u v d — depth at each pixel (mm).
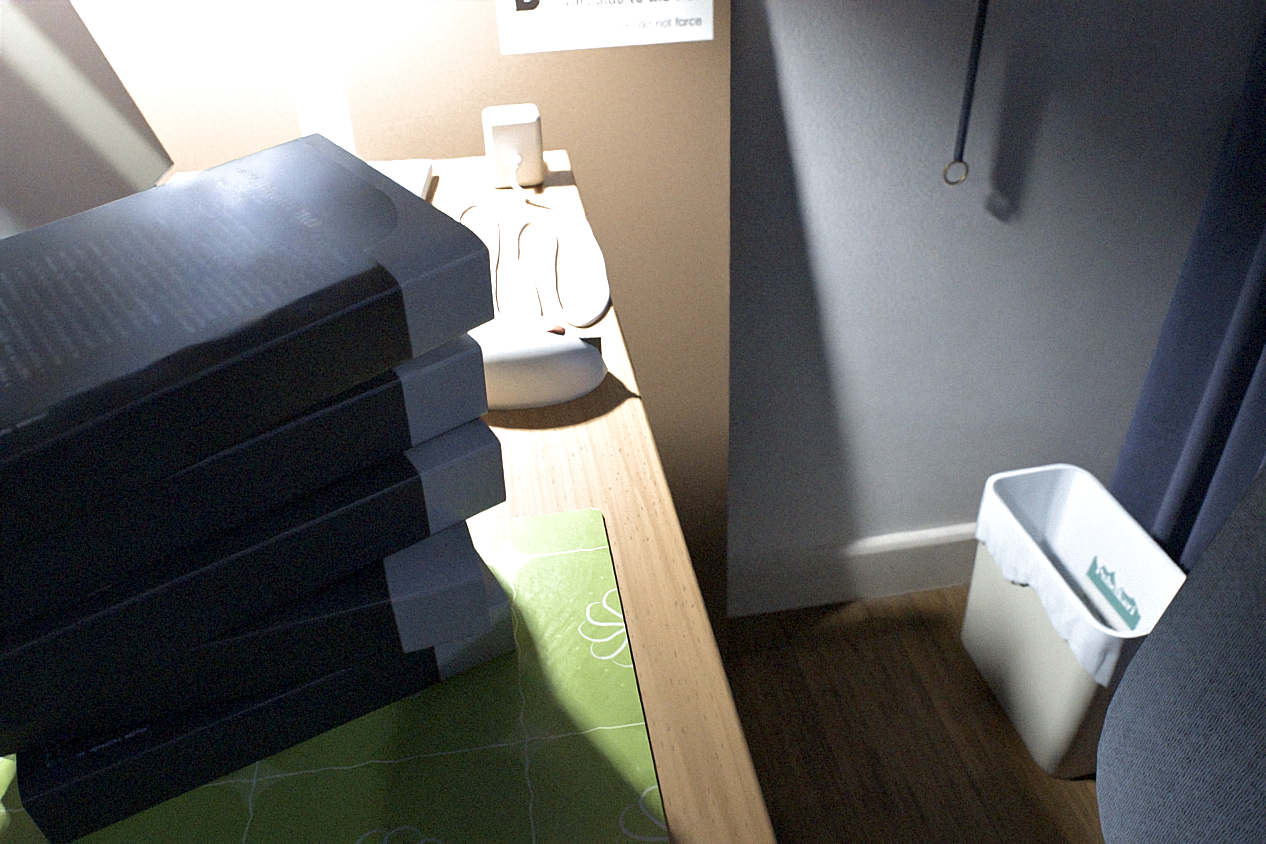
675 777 323
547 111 910
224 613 289
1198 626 362
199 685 302
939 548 1357
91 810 299
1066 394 1253
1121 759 408
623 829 306
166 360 243
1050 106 1016
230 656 299
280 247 285
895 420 1230
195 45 833
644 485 452
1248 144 1013
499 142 739
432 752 332
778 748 1185
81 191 644
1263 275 1021
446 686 355
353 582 313
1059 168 1060
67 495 234
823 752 1179
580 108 913
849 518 1316
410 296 276
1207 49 1006
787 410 1193
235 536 286
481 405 331
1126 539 1116
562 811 311
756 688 1263
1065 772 1124
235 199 310
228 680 305
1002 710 1221
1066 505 1221
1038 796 1118
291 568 297
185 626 282
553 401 507
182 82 846
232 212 303
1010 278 1134
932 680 1264
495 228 692
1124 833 408
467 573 317
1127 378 1254
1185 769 369
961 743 1182
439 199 749
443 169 804
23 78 619
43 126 625
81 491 237
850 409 1208
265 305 261
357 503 301
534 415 502
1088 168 1066
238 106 863
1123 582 1129
